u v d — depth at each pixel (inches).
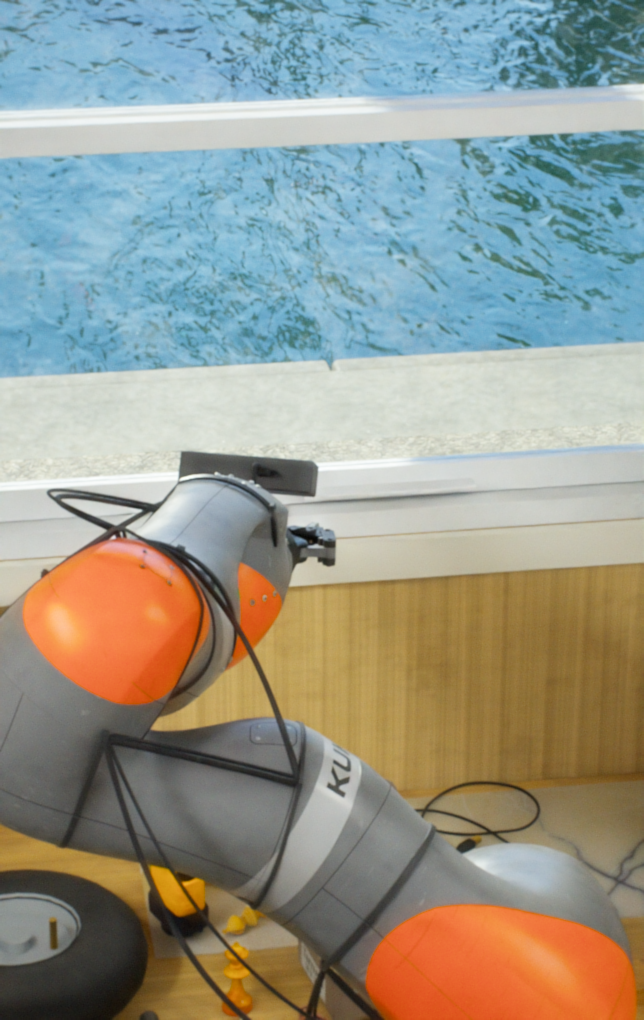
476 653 114.40
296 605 112.13
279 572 92.81
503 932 79.14
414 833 79.91
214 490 91.04
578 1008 79.10
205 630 80.42
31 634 76.58
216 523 89.14
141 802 78.34
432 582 112.67
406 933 78.98
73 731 76.63
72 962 99.36
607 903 82.91
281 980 103.72
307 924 79.87
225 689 113.24
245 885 79.38
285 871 78.82
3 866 110.93
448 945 78.80
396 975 79.28
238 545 89.13
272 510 91.80
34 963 99.78
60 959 99.55
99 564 77.03
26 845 112.36
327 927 79.63
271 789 78.56
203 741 79.92
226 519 89.60
